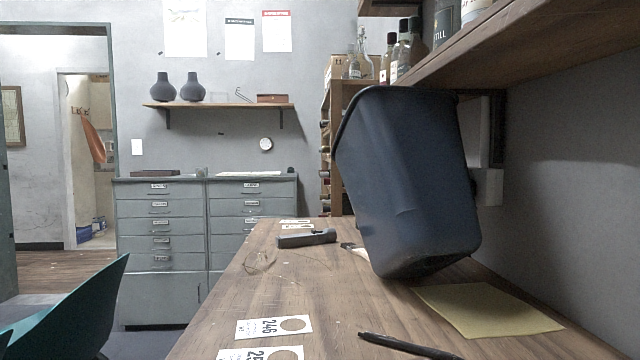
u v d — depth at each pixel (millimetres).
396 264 577
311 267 747
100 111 5037
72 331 1073
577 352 428
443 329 485
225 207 2141
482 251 774
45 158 3952
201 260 2164
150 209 2121
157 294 2153
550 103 557
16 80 3863
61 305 1012
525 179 621
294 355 425
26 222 4006
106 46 3873
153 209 2122
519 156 638
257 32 2493
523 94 625
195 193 2125
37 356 1002
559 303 541
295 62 2523
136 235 2132
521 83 617
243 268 744
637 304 415
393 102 610
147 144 2528
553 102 550
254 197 2143
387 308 550
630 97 421
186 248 2153
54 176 3974
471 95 685
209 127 2537
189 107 2425
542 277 579
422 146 580
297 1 2486
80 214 4796
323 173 1800
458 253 536
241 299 587
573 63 478
